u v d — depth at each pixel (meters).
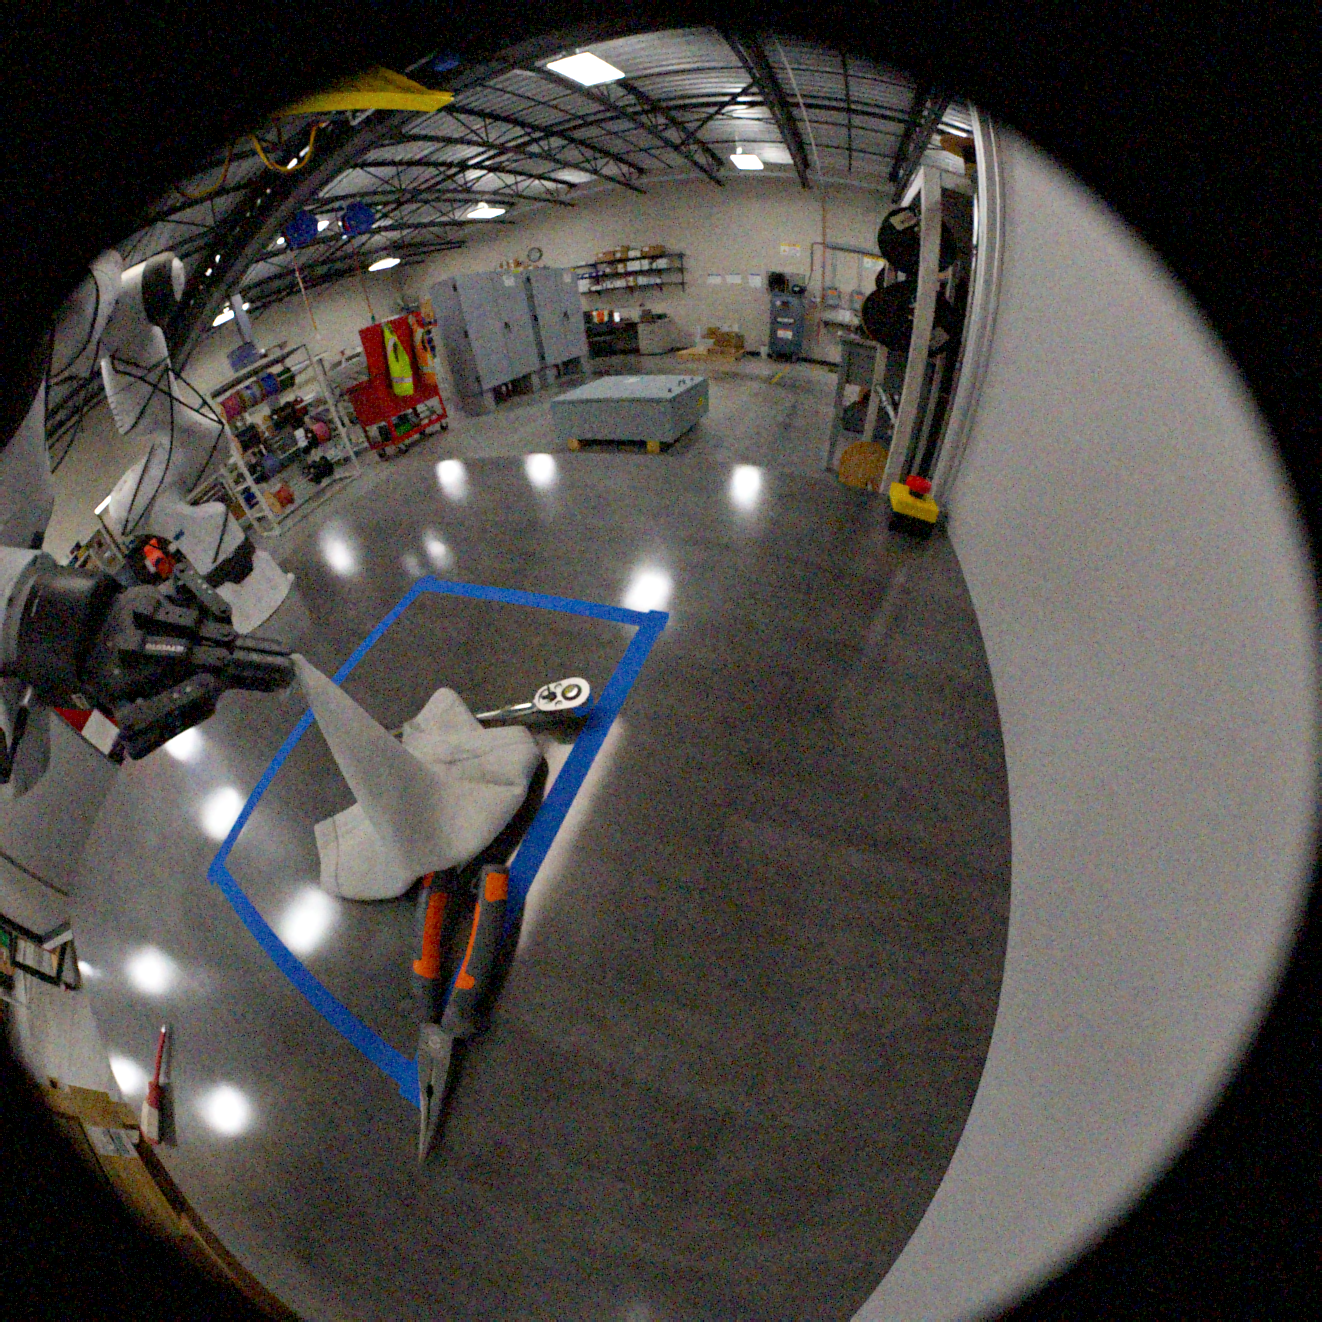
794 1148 0.151
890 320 0.718
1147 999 0.054
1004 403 0.272
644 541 0.501
